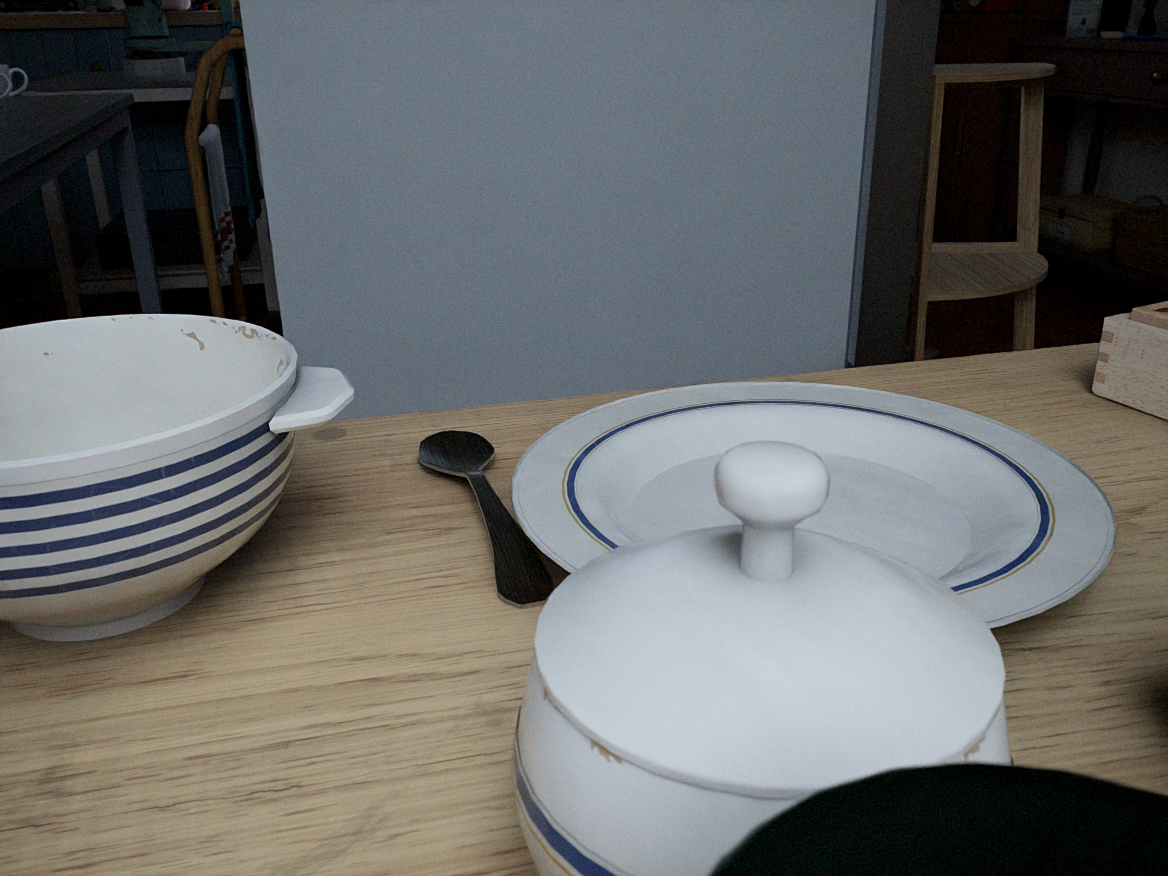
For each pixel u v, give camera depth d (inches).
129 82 110.77
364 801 9.76
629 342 47.97
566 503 13.89
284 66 41.83
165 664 11.84
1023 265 79.16
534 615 12.66
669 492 15.30
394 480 16.31
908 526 14.21
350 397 12.58
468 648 12.04
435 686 11.38
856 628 6.96
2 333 14.03
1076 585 11.75
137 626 12.52
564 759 7.01
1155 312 18.19
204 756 10.38
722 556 7.74
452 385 47.78
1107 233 124.62
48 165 53.24
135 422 14.90
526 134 43.92
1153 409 18.19
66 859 9.15
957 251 83.25
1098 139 135.29
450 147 43.76
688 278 47.13
